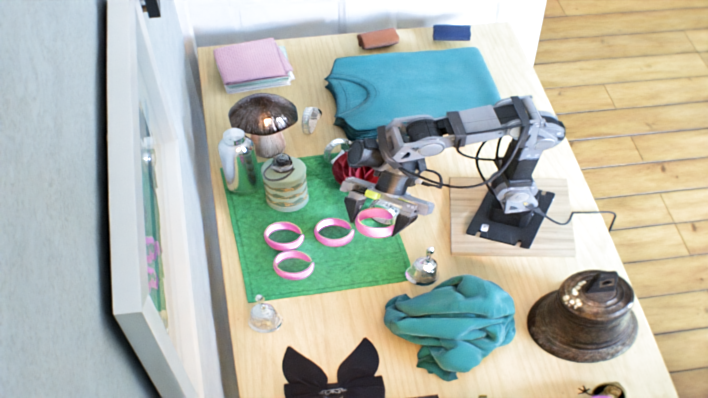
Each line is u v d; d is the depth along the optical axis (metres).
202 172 2.405
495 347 1.817
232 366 2.235
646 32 3.601
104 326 0.815
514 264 1.999
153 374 0.918
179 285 1.219
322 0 2.563
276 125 2.062
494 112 1.746
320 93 2.342
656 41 3.566
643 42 3.562
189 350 1.156
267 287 1.967
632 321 1.867
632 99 3.359
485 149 2.213
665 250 2.923
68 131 0.807
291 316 1.924
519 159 1.832
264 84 2.349
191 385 1.049
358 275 1.983
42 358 0.594
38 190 0.666
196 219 1.980
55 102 0.771
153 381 0.934
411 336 1.841
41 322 0.609
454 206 2.083
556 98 3.366
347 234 2.053
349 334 1.895
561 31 3.606
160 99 1.294
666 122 3.283
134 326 0.819
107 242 0.906
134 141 0.937
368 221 2.075
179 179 1.356
